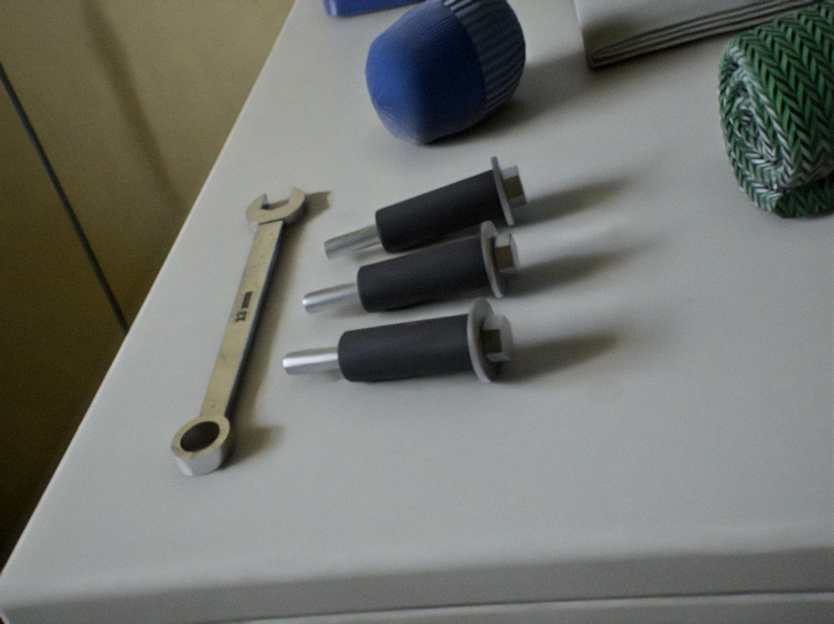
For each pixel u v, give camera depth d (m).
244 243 0.494
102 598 0.354
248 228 0.503
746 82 0.388
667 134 0.466
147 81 1.093
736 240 0.398
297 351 0.399
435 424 0.365
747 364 0.348
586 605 0.323
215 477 0.375
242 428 0.392
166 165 1.146
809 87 0.368
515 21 0.507
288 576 0.336
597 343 0.375
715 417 0.334
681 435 0.332
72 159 1.159
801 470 0.311
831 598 0.305
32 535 0.379
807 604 0.308
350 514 0.344
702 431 0.331
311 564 0.334
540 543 0.316
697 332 0.366
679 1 0.527
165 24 1.056
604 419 0.346
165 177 1.155
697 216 0.415
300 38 0.665
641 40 0.517
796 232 0.392
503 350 0.363
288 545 0.341
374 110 0.562
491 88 0.503
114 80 1.099
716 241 0.401
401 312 0.420
